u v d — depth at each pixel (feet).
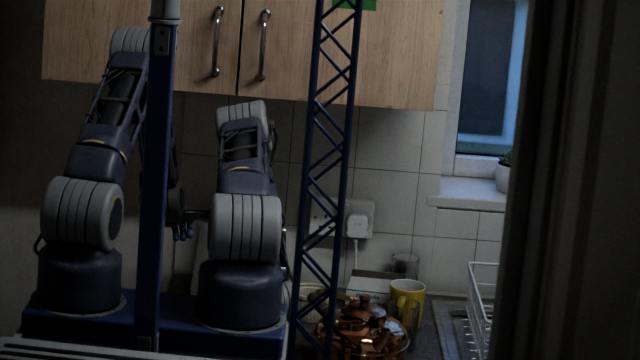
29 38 10.329
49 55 9.303
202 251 9.669
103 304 7.329
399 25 9.207
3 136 10.456
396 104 9.292
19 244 10.591
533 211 3.034
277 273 7.383
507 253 3.114
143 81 7.913
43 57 9.307
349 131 5.999
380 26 9.211
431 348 9.436
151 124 6.791
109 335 7.250
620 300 2.895
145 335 6.968
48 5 9.249
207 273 7.293
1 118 10.434
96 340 7.259
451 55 10.264
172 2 6.689
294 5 9.204
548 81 2.990
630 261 2.880
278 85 9.293
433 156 10.359
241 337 7.213
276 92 9.301
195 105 10.346
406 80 9.265
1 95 10.405
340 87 9.284
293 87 9.293
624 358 2.914
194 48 9.269
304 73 9.276
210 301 7.272
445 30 10.235
